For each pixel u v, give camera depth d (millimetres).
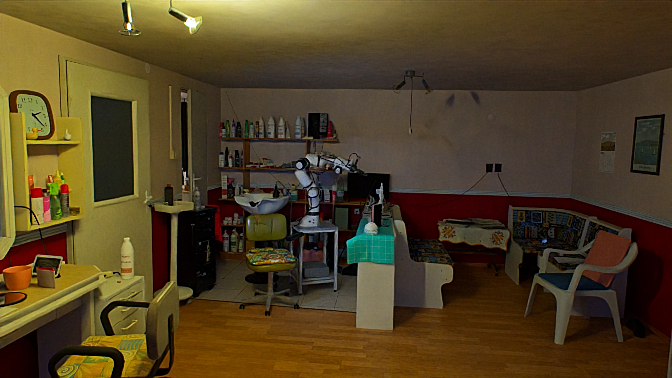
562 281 3664
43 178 2736
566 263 4160
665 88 3675
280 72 4309
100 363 2047
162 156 4230
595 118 4854
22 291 2193
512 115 5404
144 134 3729
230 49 3248
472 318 3950
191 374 2917
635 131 4065
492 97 5408
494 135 5450
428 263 4138
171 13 1788
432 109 5496
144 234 3782
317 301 4287
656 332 3671
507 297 4511
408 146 5571
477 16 2274
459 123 5479
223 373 2937
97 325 2565
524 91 5362
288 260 3930
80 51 3035
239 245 5691
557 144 5383
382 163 5626
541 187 5453
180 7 2225
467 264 5626
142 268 3770
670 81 3614
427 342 3456
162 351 2076
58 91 2840
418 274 4158
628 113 4211
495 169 5481
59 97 2851
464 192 5544
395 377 2933
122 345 2231
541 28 2481
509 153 5452
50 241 2812
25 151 2376
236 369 2992
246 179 5654
